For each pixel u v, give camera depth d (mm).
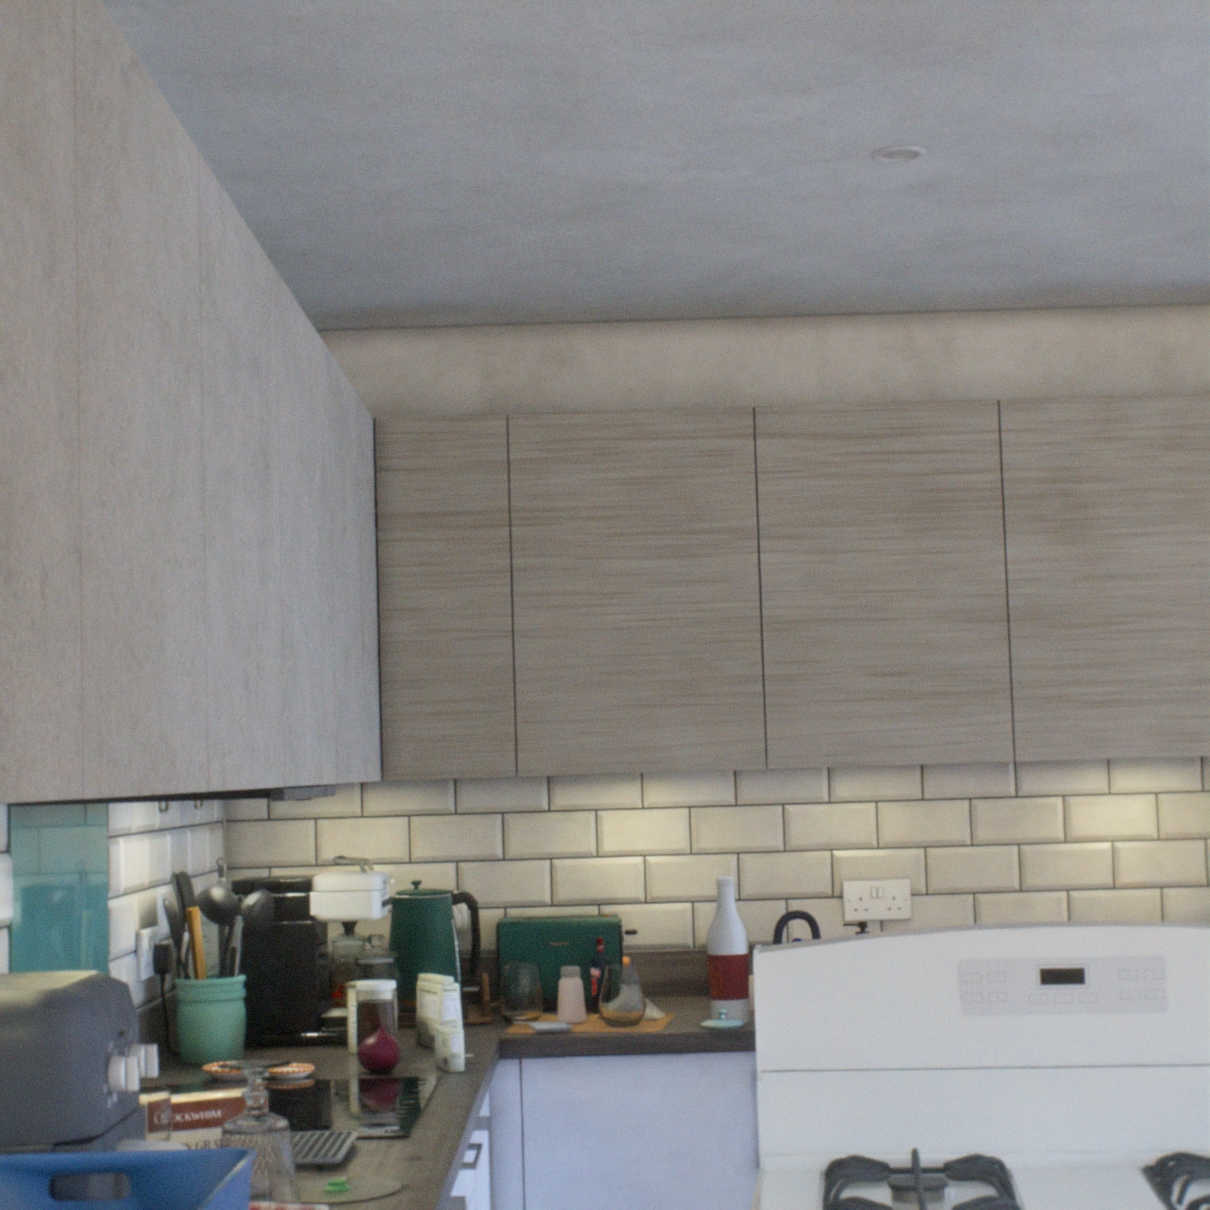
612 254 4240
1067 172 3743
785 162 3627
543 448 4472
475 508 4462
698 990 4754
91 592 1930
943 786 4799
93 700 1925
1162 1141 2663
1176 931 2694
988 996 2713
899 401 4873
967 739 4426
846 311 4846
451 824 4792
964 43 3049
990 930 2720
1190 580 4451
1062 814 4799
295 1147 2930
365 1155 2913
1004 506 4463
